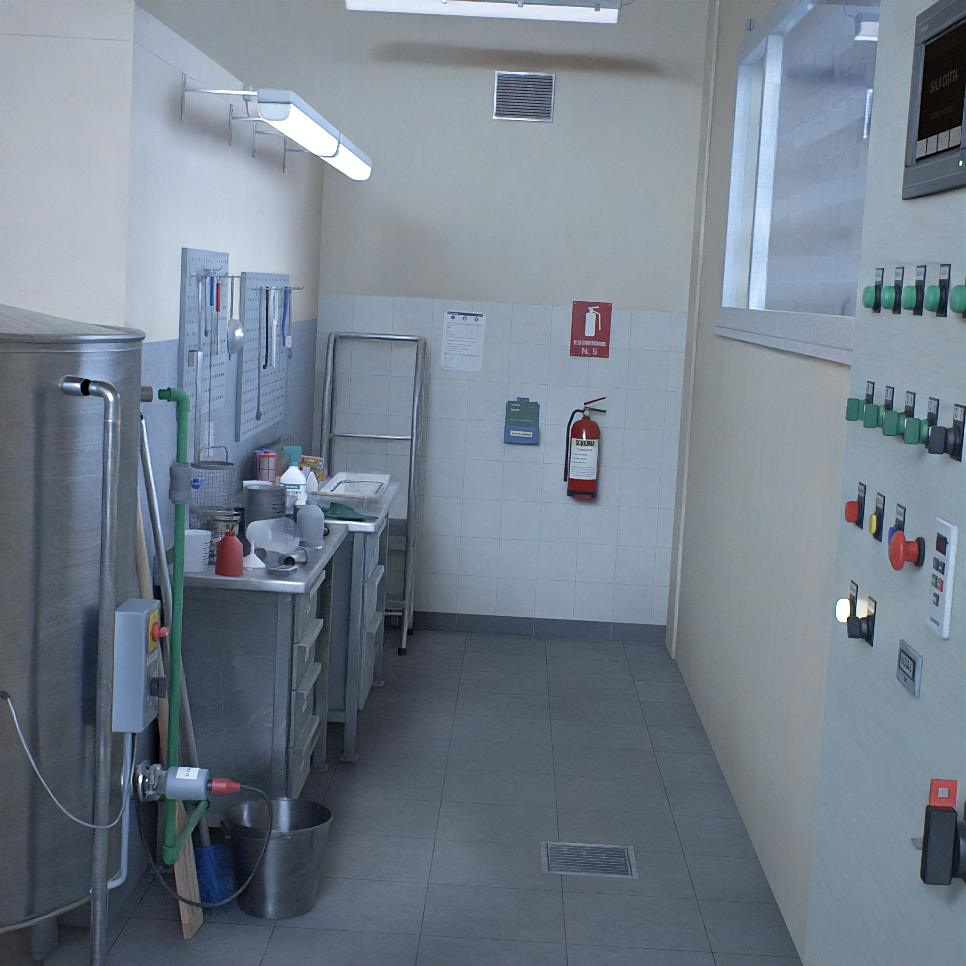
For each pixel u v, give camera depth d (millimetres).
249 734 4940
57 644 3387
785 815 4898
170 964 4284
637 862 5247
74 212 4275
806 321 4941
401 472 8497
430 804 5719
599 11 7231
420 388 8078
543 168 8301
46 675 3371
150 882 4850
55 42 4225
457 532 8527
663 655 8302
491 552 8536
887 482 1828
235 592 4855
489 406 8447
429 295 8387
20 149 4259
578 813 5709
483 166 8306
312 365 8313
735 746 5996
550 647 8345
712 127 7885
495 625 8580
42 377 3278
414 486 7992
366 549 6146
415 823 5509
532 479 8487
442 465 8488
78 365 3354
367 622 6225
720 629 6586
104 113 4243
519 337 8403
